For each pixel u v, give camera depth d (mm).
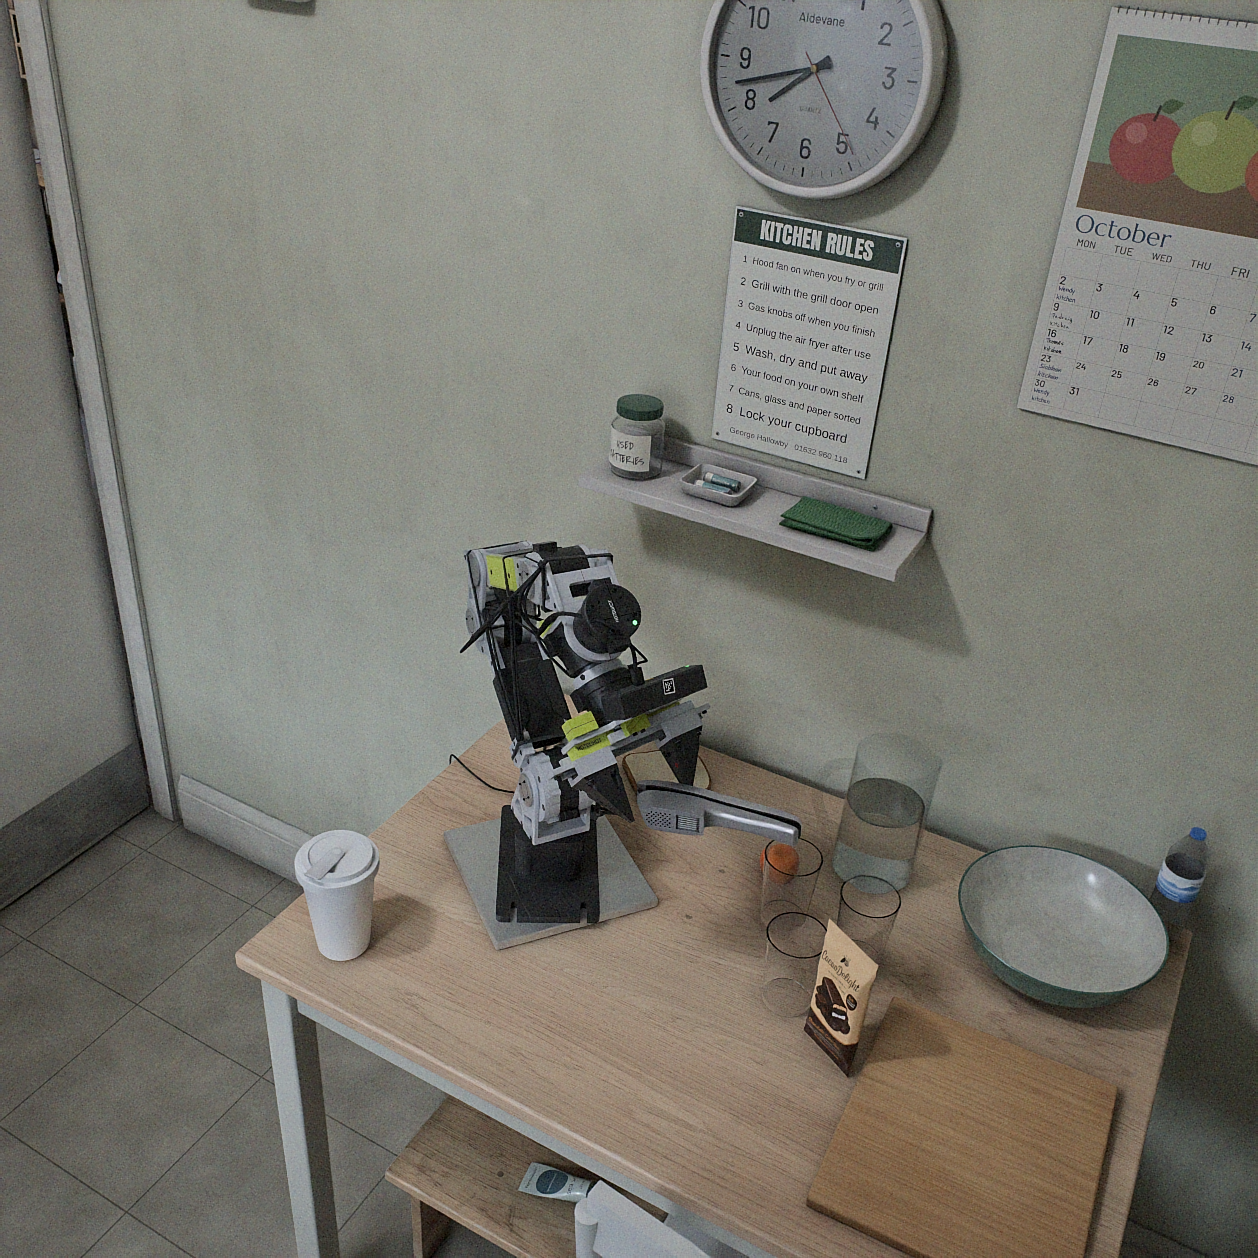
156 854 2659
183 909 2530
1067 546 1493
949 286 1426
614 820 1723
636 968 1497
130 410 2230
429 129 1671
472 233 1710
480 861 1617
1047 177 1325
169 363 2125
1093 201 1307
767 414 1606
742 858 1674
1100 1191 1278
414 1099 2183
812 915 1591
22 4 1904
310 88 1735
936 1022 1434
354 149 1744
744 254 1525
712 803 1313
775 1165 1282
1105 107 1263
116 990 2344
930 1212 1229
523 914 1528
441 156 1680
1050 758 1631
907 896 1631
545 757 1499
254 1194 2011
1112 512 1449
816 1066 1391
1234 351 1304
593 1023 1423
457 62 1606
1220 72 1201
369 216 1783
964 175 1365
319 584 2186
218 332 2034
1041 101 1295
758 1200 1247
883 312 1472
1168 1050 1742
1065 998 1425
